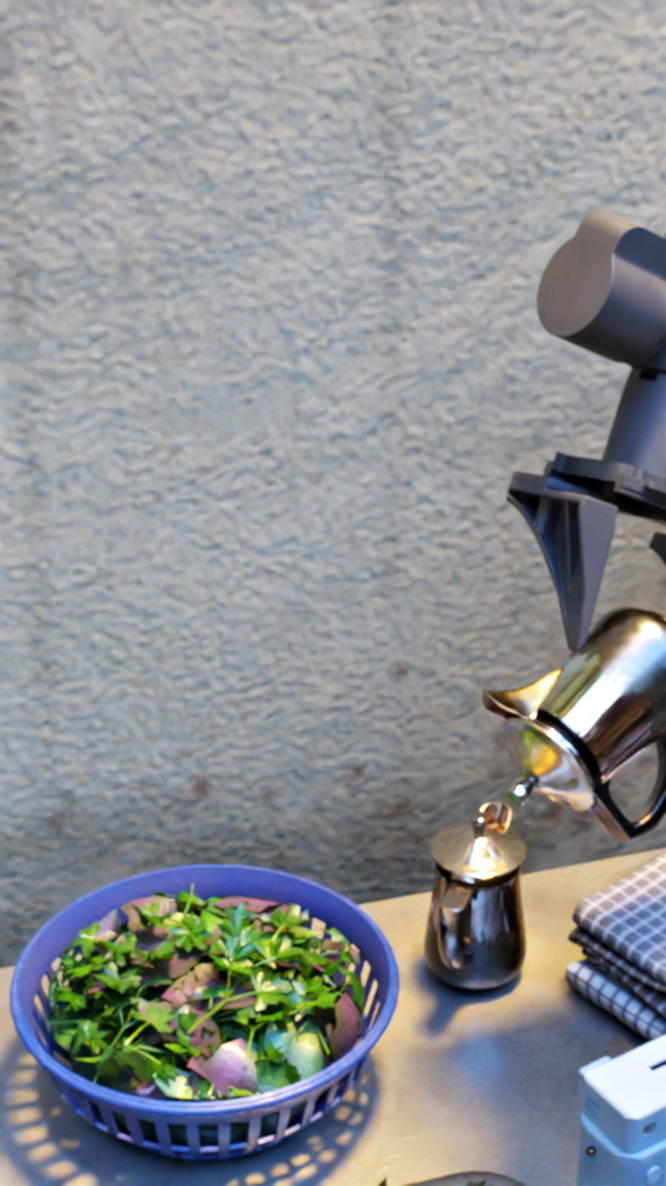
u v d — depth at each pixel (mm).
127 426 1197
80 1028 1137
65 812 1305
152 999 1186
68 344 1163
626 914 1268
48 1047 1196
